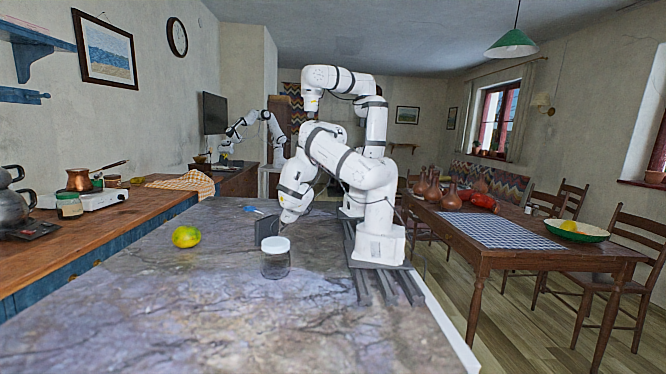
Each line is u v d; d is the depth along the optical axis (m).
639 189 2.415
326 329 0.557
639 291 1.699
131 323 0.545
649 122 2.473
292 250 0.901
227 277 0.723
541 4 2.499
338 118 6.131
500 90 4.496
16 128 1.165
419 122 6.235
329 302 0.644
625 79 2.568
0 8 1.092
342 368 0.469
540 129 3.499
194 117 2.795
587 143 2.889
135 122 1.905
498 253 1.367
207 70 3.066
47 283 0.795
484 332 1.905
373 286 0.720
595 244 1.539
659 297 2.251
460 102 5.496
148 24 1.999
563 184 3.075
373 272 0.779
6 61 1.119
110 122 1.679
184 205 1.594
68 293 0.625
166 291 0.651
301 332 0.545
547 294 2.423
